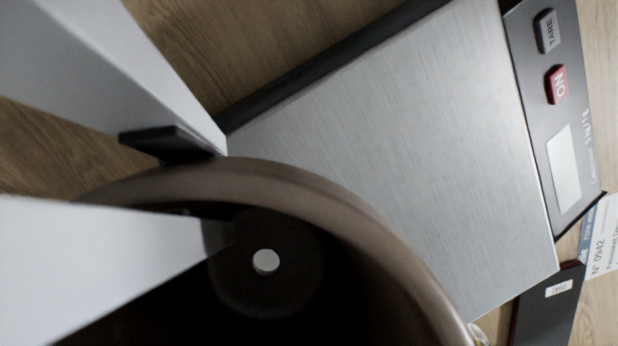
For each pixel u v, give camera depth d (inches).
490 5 8.86
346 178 9.79
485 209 11.33
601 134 13.69
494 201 11.29
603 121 13.48
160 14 8.99
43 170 9.75
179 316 6.09
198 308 6.48
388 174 10.04
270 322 6.88
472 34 9.04
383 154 9.77
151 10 8.91
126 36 2.04
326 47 10.19
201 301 6.59
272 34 9.75
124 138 2.89
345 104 8.99
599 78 12.70
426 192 10.57
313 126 9.02
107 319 4.68
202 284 6.71
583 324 18.19
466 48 9.15
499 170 10.87
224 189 2.82
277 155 9.10
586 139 12.42
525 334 16.82
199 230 2.83
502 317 16.53
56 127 9.43
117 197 2.84
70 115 2.44
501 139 10.45
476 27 9.00
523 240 12.24
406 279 2.92
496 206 11.39
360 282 5.29
